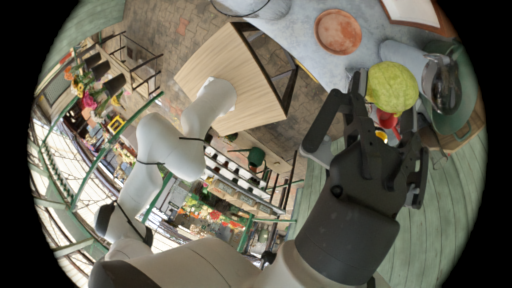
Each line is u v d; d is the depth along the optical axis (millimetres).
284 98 630
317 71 329
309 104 1292
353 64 269
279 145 1912
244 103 567
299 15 225
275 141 1877
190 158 349
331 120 86
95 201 2057
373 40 191
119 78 869
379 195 68
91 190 2191
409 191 64
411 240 302
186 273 63
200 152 386
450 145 118
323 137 85
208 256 95
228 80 500
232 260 106
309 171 1569
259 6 230
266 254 83
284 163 1673
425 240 208
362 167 75
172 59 1289
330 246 55
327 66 307
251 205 1190
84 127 3624
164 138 296
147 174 283
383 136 260
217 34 357
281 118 566
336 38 234
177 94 1749
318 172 1431
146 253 151
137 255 126
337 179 78
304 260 62
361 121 76
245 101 557
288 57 899
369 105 321
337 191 78
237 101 569
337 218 62
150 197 304
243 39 373
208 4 732
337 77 318
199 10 783
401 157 69
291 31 267
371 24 161
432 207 272
